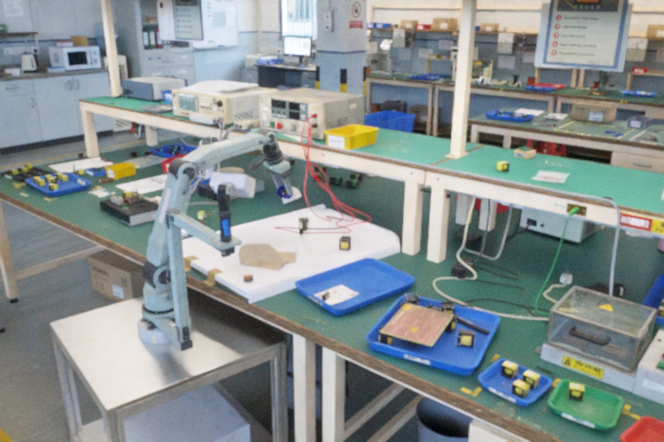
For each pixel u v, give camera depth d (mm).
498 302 1901
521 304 1889
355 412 2541
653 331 1738
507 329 1743
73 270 3861
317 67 6032
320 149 2402
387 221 2599
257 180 2982
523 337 1702
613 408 1400
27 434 2399
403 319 1682
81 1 7514
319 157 2421
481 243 2367
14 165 6305
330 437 1884
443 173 2067
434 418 2251
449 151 2343
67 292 3569
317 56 6002
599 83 6215
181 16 3094
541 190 1859
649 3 6222
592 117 4797
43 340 3063
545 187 1864
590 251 2298
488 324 1764
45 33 7261
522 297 1934
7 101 6598
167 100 3421
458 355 1608
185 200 1884
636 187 1898
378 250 2213
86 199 2859
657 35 6053
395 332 1616
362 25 5898
